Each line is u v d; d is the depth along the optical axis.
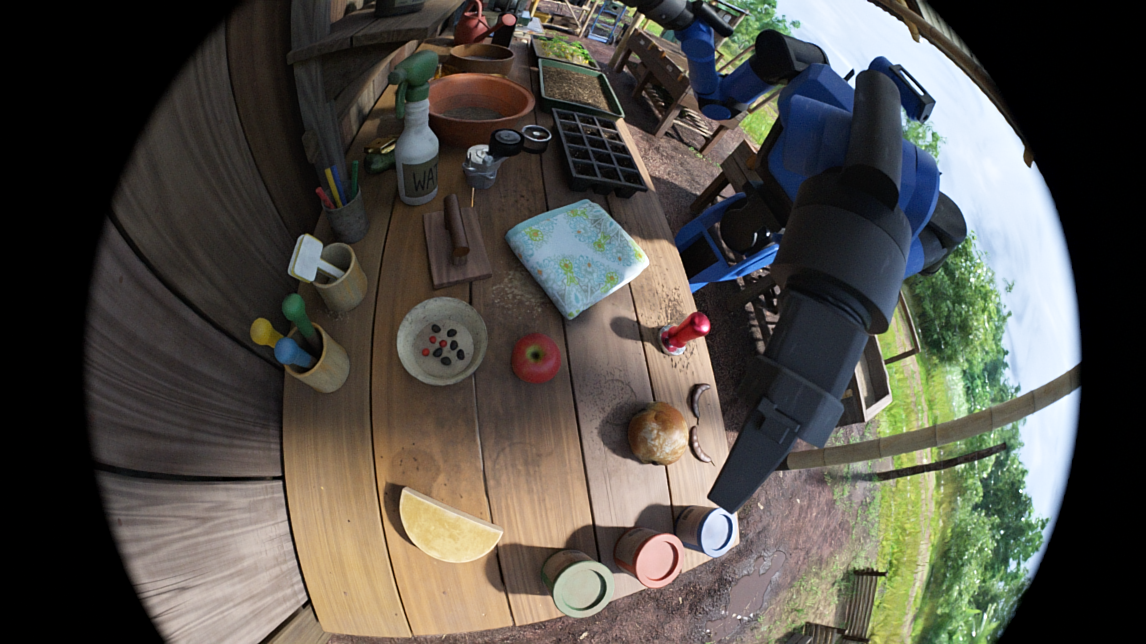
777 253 0.156
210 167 0.094
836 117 0.106
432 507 0.327
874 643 1.670
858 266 0.107
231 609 0.082
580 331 0.503
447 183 0.498
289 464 0.287
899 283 0.105
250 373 0.244
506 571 0.358
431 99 0.476
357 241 0.406
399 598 0.294
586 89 0.726
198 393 0.137
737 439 0.154
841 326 0.115
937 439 0.625
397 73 0.205
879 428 2.619
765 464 0.144
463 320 0.426
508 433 0.418
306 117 0.225
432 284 0.437
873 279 0.104
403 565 0.311
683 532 0.434
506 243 0.503
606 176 0.600
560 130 0.574
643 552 0.358
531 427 0.432
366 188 0.436
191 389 0.125
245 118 0.113
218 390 0.174
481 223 0.498
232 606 0.087
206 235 0.126
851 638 1.415
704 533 0.396
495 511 0.380
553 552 0.388
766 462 0.143
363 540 0.302
